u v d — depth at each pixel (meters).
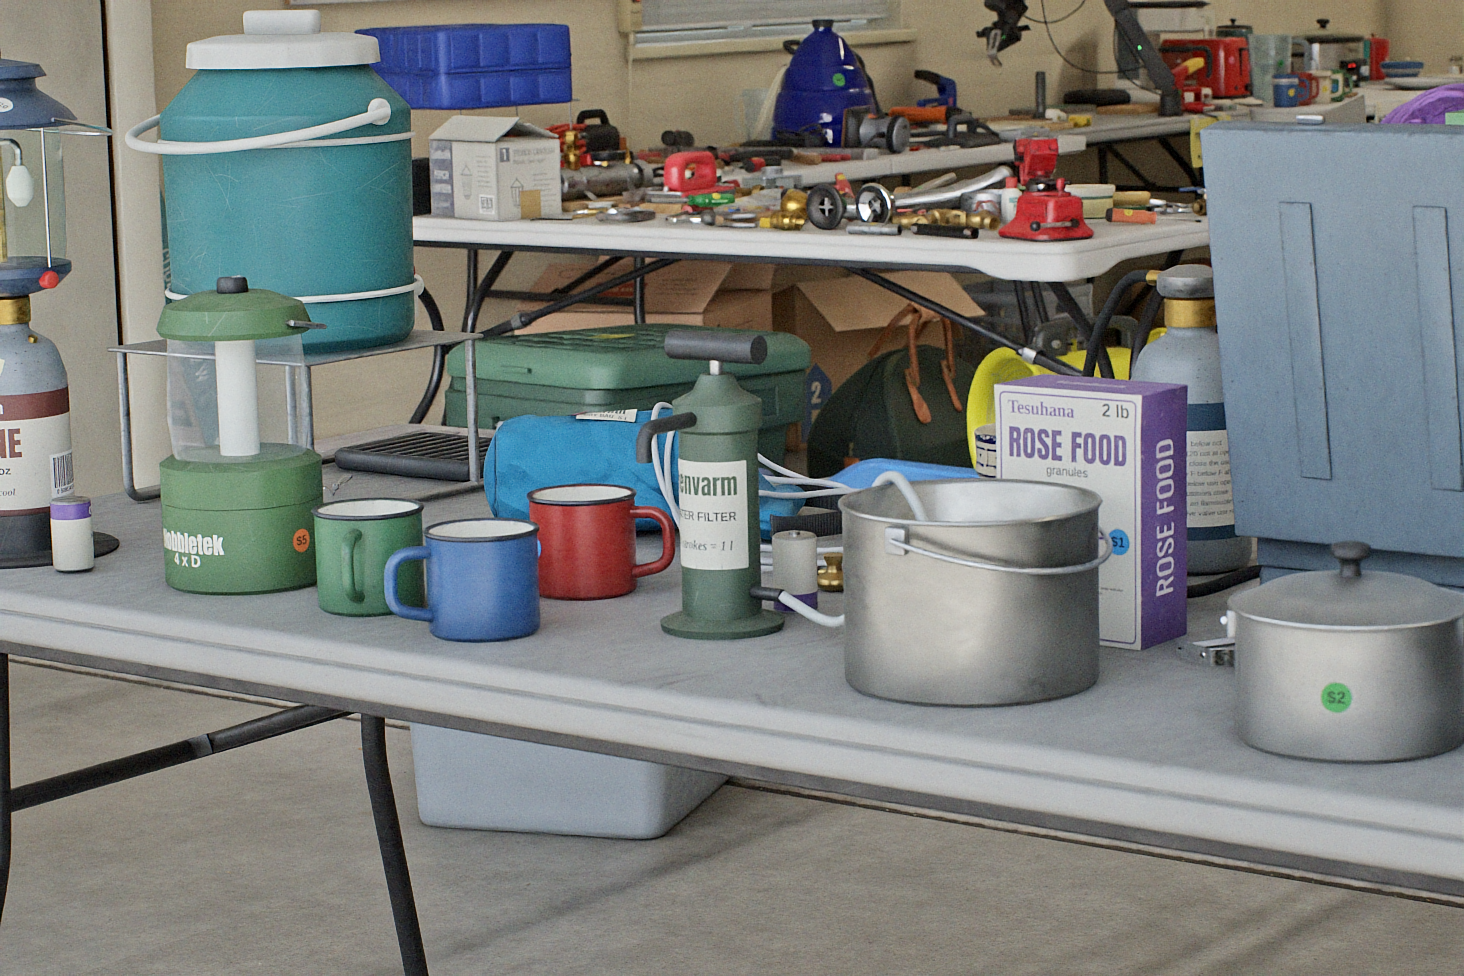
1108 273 10.155
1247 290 2.260
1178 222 5.773
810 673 2.272
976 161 7.939
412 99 6.615
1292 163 2.207
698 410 2.376
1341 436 2.252
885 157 7.704
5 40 5.934
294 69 2.918
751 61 8.585
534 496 2.579
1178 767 1.992
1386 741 1.981
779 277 8.435
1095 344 2.694
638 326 6.901
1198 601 2.484
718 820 4.674
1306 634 1.980
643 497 2.785
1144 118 9.108
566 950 4.082
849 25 9.102
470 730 2.360
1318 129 2.193
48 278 2.737
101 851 4.584
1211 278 2.563
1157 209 5.929
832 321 7.884
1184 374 2.555
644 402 6.363
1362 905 4.185
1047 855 4.453
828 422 7.423
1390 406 2.221
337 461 3.215
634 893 4.322
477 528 2.463
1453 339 2.174
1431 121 5.634
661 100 8.293
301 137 2.863
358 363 7.477
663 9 8.339
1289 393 2.266
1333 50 10.549
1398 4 11.522
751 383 6.601
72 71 6.069
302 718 2.976
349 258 2.929
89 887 4.407
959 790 2.084
